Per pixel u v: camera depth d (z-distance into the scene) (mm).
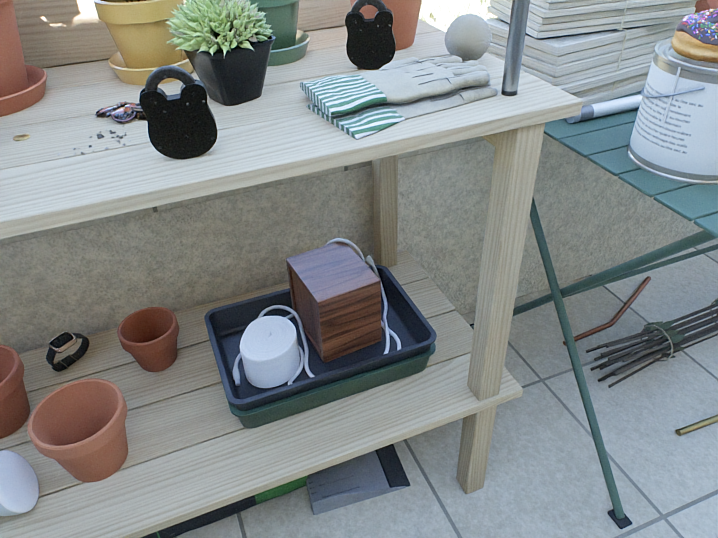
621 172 857
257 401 979
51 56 915
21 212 567
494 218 844
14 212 567
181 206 1155
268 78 852
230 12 709
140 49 823
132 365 1161
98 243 1147
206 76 755
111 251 1167
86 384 967
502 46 1078
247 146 670
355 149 658
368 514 1212
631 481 1253
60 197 588
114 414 987
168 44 836
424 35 999
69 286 1175
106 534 882
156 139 626
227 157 649
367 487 1257
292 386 984
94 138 702
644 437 1340
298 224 1301
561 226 1641
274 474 953
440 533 1174
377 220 1319
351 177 1284
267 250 1308
